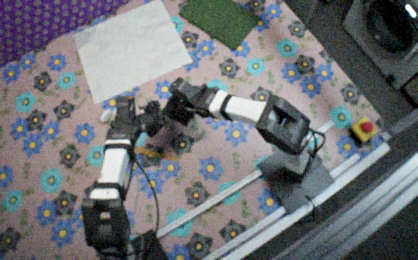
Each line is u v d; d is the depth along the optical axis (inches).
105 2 58.04
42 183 45.66
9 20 49.45
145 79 53.34
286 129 31.87
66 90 52.97
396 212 10.96
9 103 52.18
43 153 47.89
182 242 41.26
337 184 43.92
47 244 41.51
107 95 52.23
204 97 37.50
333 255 10.44
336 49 92.85
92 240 27.85
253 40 55.99
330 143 46.74
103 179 30.24
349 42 93.76
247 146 47.28
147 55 55.51
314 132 33.55
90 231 27.78
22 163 47.19
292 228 70.71
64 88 53.16
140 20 59.10
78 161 47.16
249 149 47.04
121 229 27.70
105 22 59.27
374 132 45.02
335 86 51.11
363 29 87.56
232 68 53.60
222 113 35.13
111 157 32.56
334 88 50.96
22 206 44.07
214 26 56.95
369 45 88.16
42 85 53.59
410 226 68.85
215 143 47.74
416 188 11.31
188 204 43.67
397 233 68.37
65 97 52.36
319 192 42.53
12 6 47.86
